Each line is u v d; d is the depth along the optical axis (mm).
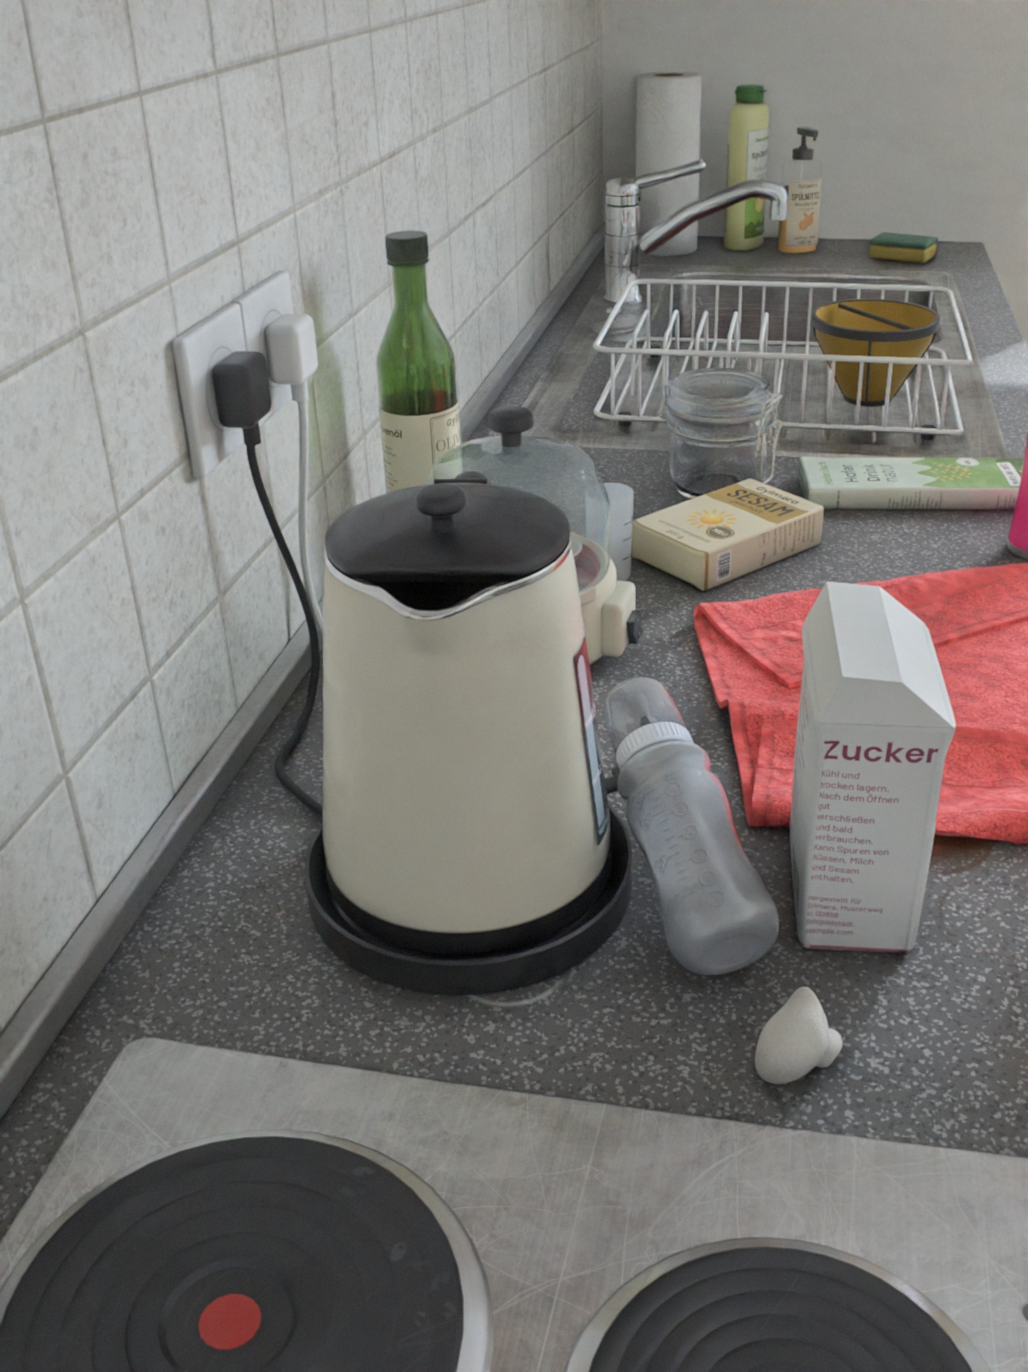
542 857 657
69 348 644
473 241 1384
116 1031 655
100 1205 543
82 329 654
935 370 1531
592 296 1840
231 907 736
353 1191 546
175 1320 499
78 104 631
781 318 1952
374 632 604
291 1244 525
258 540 893
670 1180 561
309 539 987
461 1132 588
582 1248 534
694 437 1166
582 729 658
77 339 650
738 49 2019
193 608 804
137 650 738
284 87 871
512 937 668
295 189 905
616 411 1389
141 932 720
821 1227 537
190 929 721
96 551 686
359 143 1021
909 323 1390
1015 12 1912
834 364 1297
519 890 657
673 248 2047
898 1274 517
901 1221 538
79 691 680
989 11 1918
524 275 1638
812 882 666
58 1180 570
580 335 1677
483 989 666
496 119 1437
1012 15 1914
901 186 2070
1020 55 1939
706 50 2030
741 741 852
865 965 678
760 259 2016
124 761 733
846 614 659
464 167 1325
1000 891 723
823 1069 618
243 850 781
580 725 655
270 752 871
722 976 675
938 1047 627
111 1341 489
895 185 2071
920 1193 549
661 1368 473
